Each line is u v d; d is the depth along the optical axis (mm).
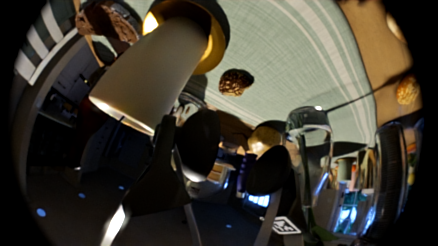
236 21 88
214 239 1809
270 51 107
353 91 88
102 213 1115
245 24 88
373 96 67
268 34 90
